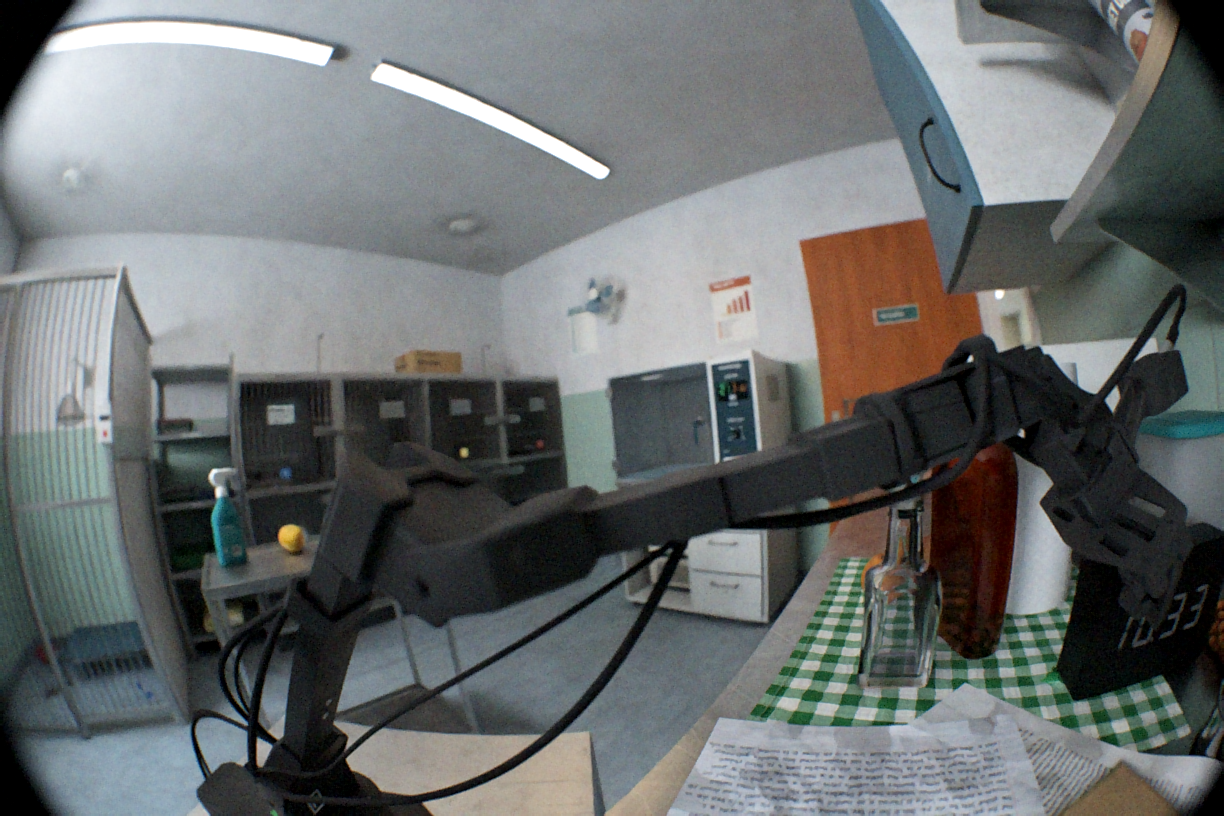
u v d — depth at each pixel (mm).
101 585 1076
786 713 240
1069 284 586
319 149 1553
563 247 3501
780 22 1133
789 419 2413
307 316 2527
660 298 2961
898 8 363
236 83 857
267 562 901
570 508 160
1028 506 258
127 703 683
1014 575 264
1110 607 121
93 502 707
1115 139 102
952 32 323
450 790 169
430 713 1201
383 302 3043
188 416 1796
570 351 3506
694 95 1679
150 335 1469
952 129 381
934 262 1748
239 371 2111
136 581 838
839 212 2157
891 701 219
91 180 661
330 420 2189
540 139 1887
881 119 1697
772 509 161
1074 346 356
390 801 162
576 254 3415
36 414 744
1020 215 377
